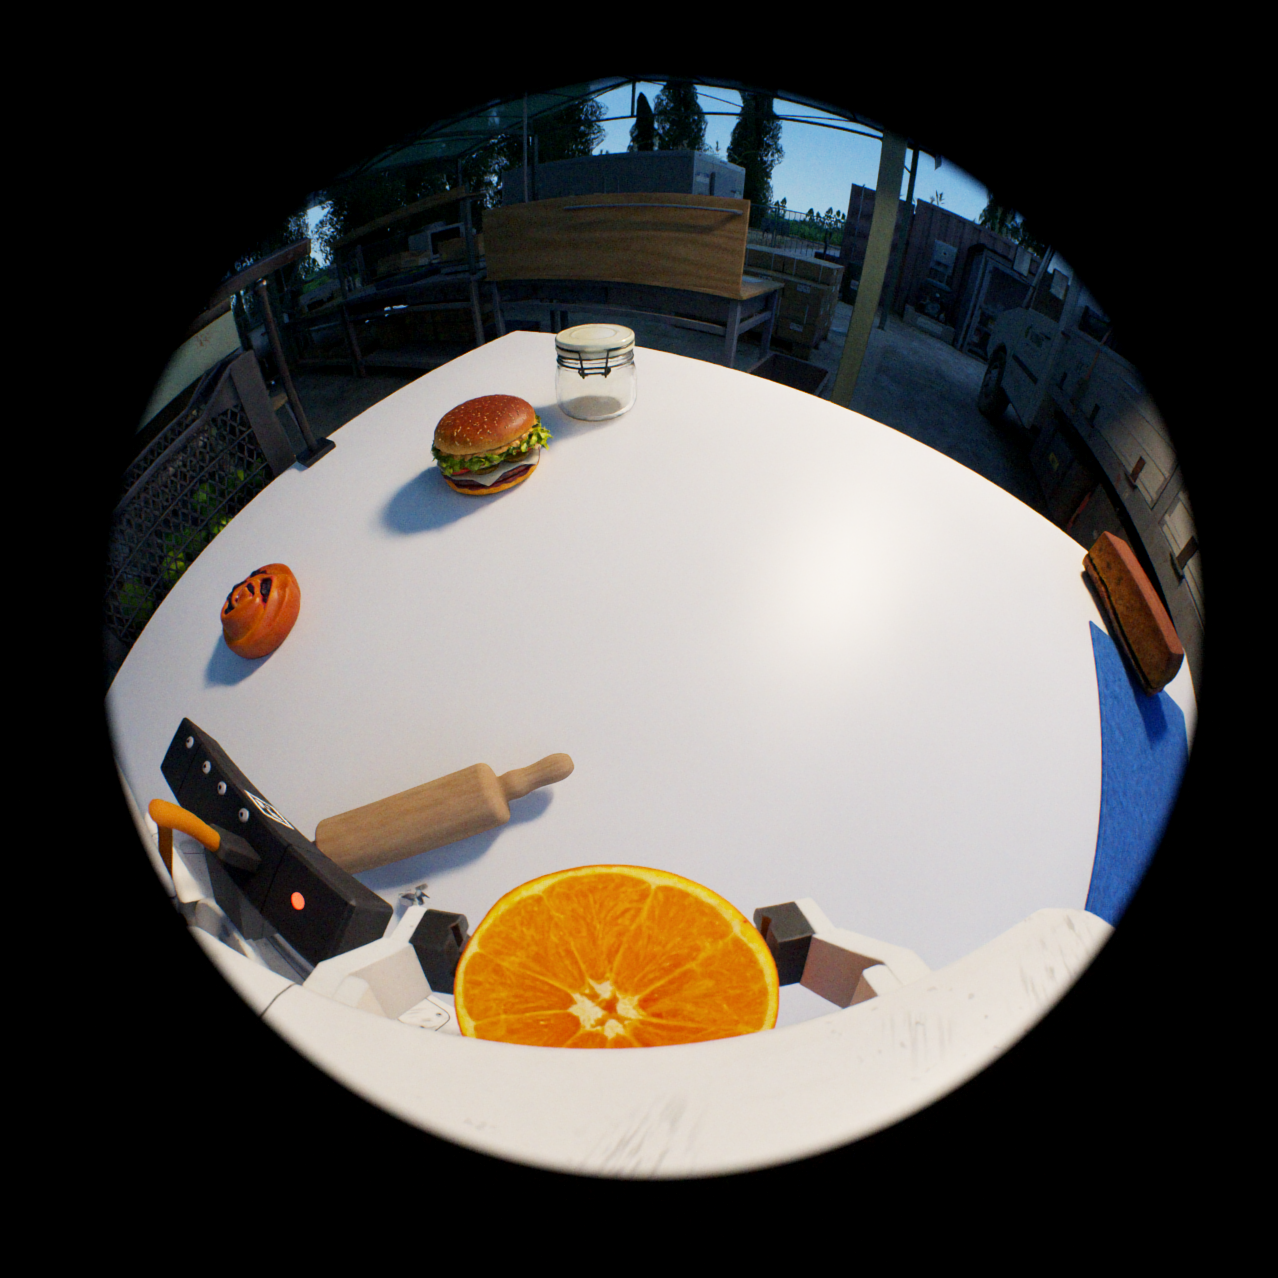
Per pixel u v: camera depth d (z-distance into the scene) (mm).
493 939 75
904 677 330
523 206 1248
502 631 343
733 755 292
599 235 1294
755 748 295
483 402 405
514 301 1880
